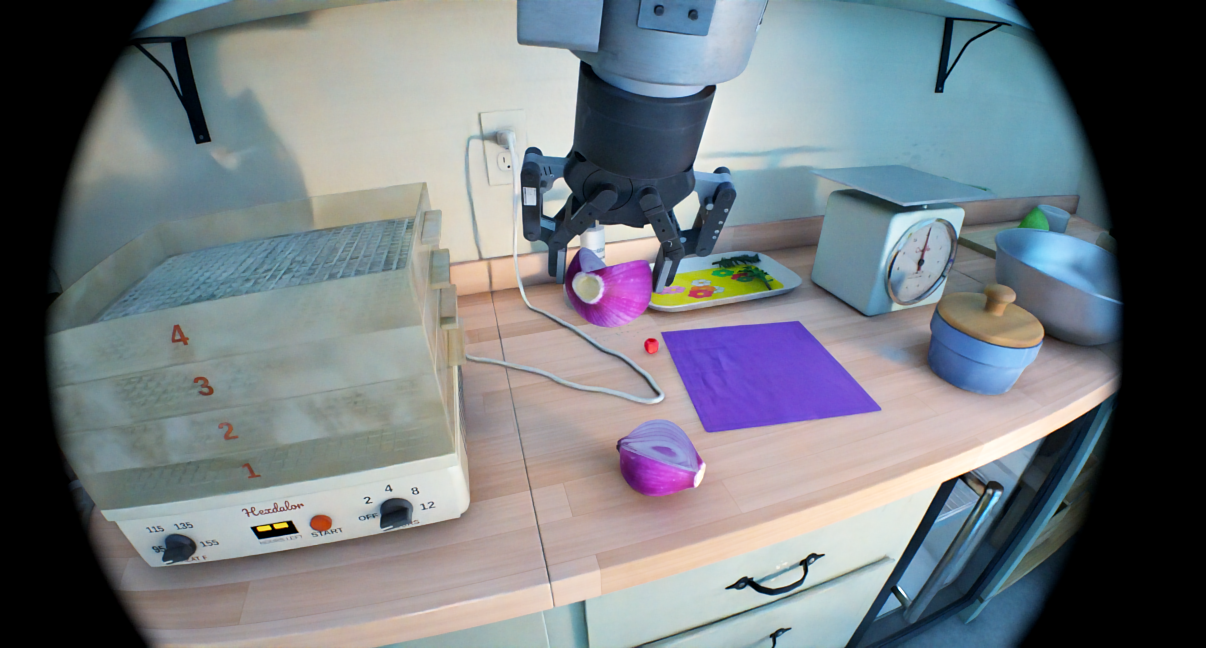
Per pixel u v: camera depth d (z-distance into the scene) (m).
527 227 0.319
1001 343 0.482
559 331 0.706
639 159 0.247
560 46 0.194
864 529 0.501
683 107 0.226
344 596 0.355
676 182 0.288
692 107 0.229
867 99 0.856
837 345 0.638
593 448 0.492
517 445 0.501
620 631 0.468
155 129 0.592
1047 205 1.066
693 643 0.530
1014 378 0.508
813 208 0.946
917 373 0.572
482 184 0.762
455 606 0.350
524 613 0.377
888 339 0.644
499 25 0.656
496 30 0.658
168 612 0.328
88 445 0.286
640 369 0.601
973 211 1.046
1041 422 0.482
